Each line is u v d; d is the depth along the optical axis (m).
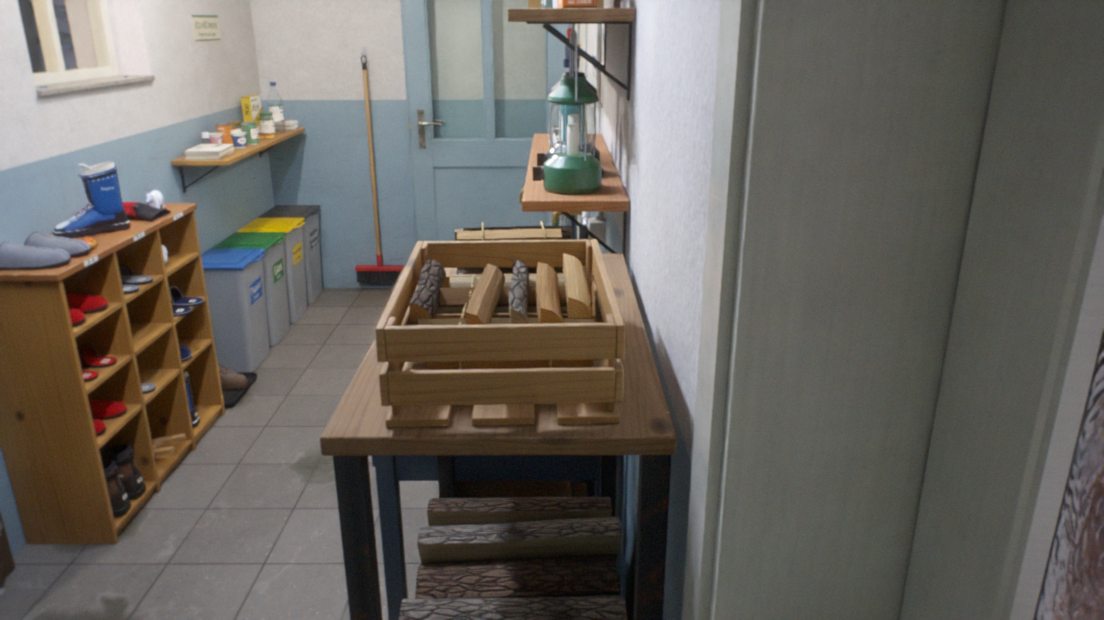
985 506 0.550
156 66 3.460
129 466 2.726
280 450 3.166
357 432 0.831
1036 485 0.501
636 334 1.089
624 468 1.635
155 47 3.452
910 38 0.536
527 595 1.267
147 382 2.931
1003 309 0.527
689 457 0.844
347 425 0.846
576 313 0.912
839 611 0.692
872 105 0.550
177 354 3.028
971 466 0.568
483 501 1.416
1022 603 0.527
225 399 3.583
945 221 0.577
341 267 5.049
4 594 2.373
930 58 0.540
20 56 2.579
